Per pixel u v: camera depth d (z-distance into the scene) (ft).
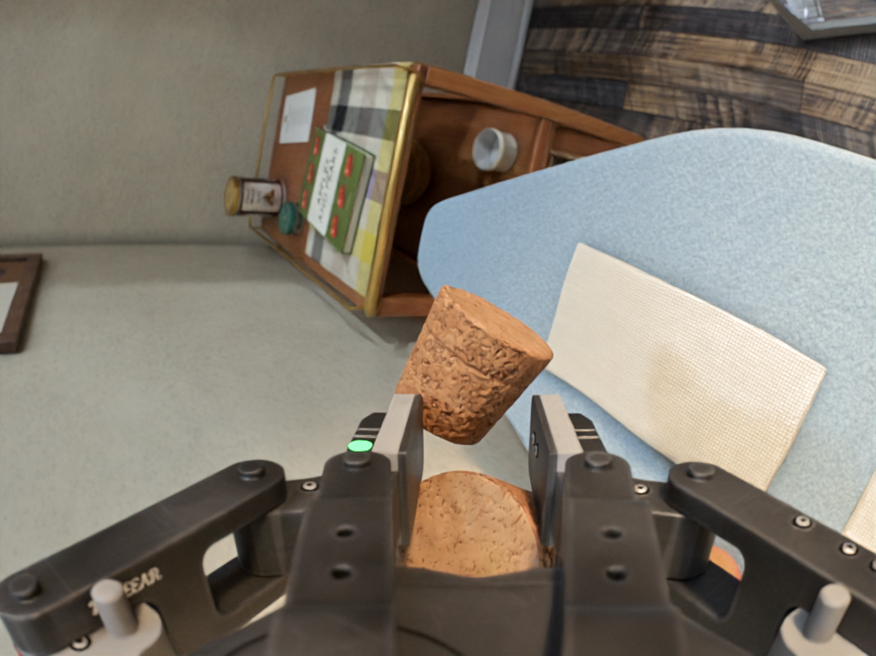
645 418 1.302
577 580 0.191
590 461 0.312
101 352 2.489
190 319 3.111
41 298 2.923
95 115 3.758
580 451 0.344
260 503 0.295
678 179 1.226
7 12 2.889
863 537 0.834
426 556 0.422
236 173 4.668
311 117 3.855
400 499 0.360
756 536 0.229
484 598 0.212
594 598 0.180
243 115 4.471
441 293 0.474
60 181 3.815
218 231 4.802
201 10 3.836
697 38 3.781
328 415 2.433
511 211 1.732
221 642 0.183
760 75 3.373
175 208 4.496
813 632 0.173
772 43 3.217
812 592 0.191
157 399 2.229
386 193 2.697
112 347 2.566
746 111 3.543
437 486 0.434
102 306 3.015
